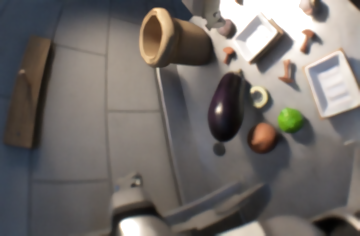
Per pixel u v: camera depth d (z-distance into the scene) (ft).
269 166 0.948
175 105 1.872
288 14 1.343
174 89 2.041
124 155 1.215
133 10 2.767
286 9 1.372
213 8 0.697
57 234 0.453
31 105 1.014
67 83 1.408
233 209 0.244
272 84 1.252
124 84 1.783
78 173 0.894
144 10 2.934
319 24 1.097
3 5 1.428
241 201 0.268
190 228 0.210
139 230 0.183
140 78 1.963
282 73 1.219
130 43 2.262
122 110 1.548
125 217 0.216
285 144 0.950
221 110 1.097
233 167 1.167
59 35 1.696
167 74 2.158
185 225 0.225
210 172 1.307
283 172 0.842
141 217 0.220
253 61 1.364
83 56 1.719
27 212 0.466
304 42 1.111
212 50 1.941
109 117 1.419
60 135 1.042
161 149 1.437
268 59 1.366
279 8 1.432
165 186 1.143
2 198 0.438
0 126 0.776
